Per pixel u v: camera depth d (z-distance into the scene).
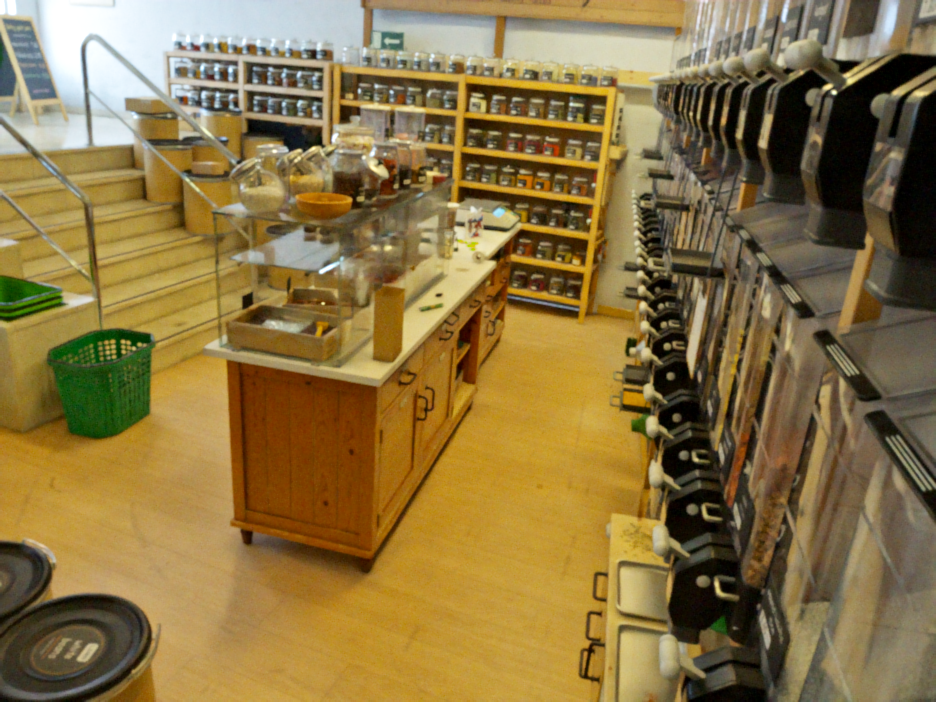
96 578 2.588
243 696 2.165
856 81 0.684
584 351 5.170
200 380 4.218
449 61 5.568
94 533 2.826
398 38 5.818
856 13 0.946
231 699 2.151
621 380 3.110
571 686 2.306
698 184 2.704
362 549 2.685
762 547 1.191
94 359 3.817
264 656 2.320
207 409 3.886
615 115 5.239
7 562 1.812
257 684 2.212
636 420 3.067
